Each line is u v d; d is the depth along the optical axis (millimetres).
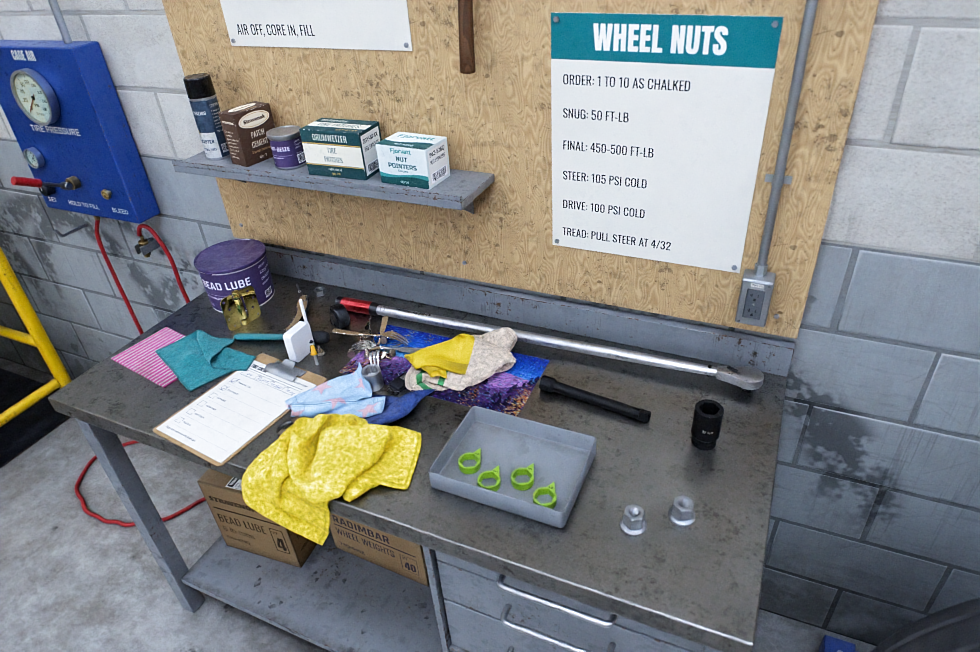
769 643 1844
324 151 1479
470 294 1690
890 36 1053
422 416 1397
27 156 2049
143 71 1785
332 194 1711
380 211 1675
